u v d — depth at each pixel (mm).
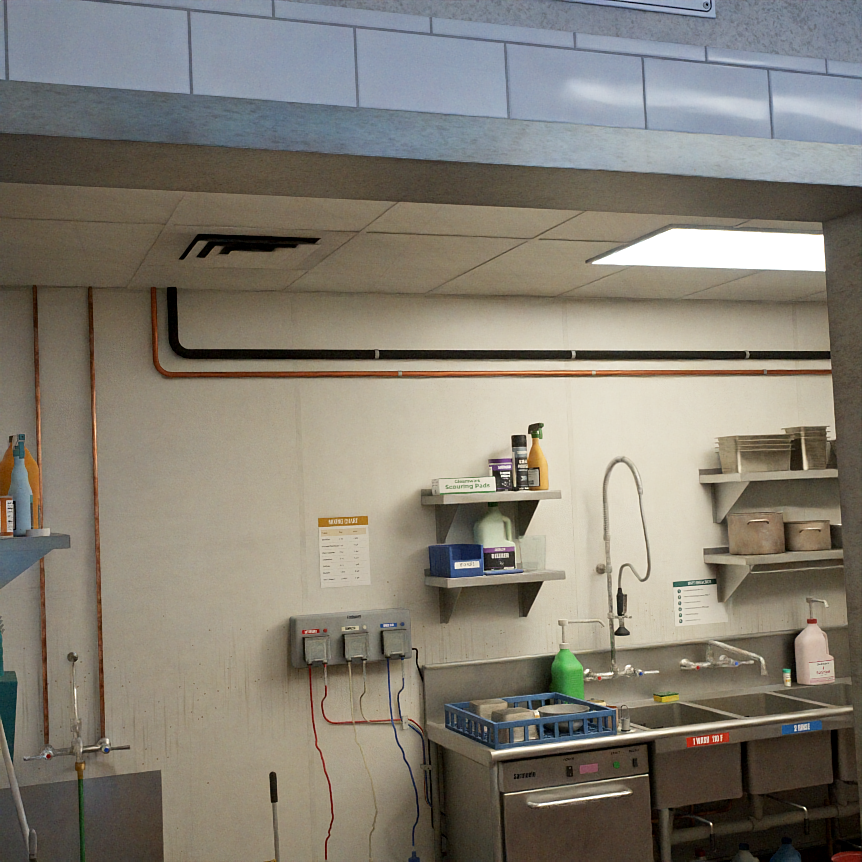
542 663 5111
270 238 3898
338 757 4802
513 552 4965
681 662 5343
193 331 4714
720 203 1370
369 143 1123
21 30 1021
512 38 1185
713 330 5562
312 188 1227
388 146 1130
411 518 4979
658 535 5385
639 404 5397
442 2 1162
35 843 3590
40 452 4461
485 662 4998
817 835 5573
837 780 5179
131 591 4564
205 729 4625
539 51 1195
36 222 3547
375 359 4971
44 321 4519
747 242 4232
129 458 4595
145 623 4574
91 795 4458
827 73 1321
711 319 5562
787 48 1304
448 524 4927
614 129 1217
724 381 5564
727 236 4116
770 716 4720
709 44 1268
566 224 3865
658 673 5186
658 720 5127
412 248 4144
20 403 4469
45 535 3244
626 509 5337
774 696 5242
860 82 1334
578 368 5301
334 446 4884
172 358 4678
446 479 4851
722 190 1311
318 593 4819
